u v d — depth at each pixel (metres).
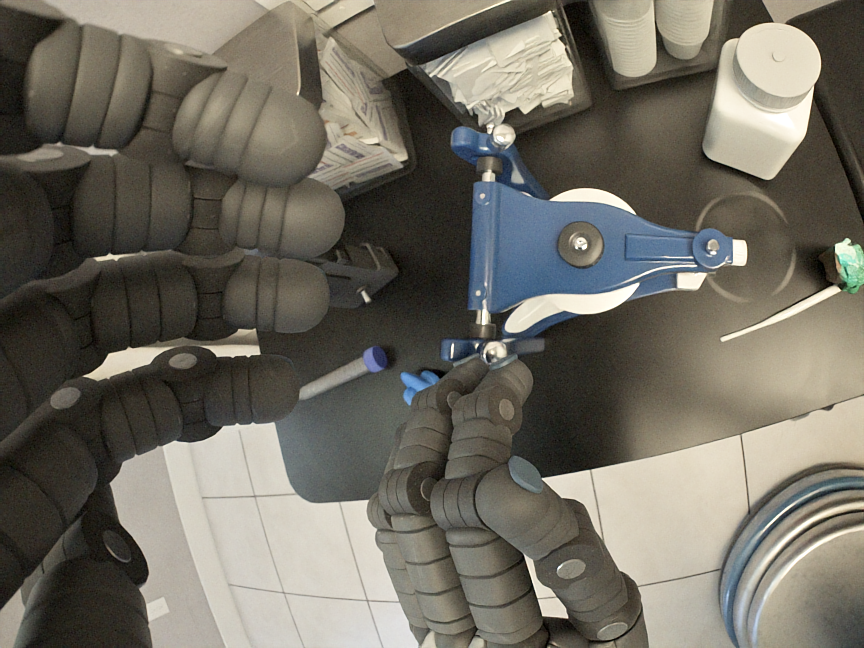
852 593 0.700
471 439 0.173
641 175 0.352
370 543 1.515
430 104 0.429
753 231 0.315
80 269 0.088
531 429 0.388
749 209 0.315
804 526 0.805
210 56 0.067
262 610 1.748
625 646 0.156
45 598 0.068
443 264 0.422
